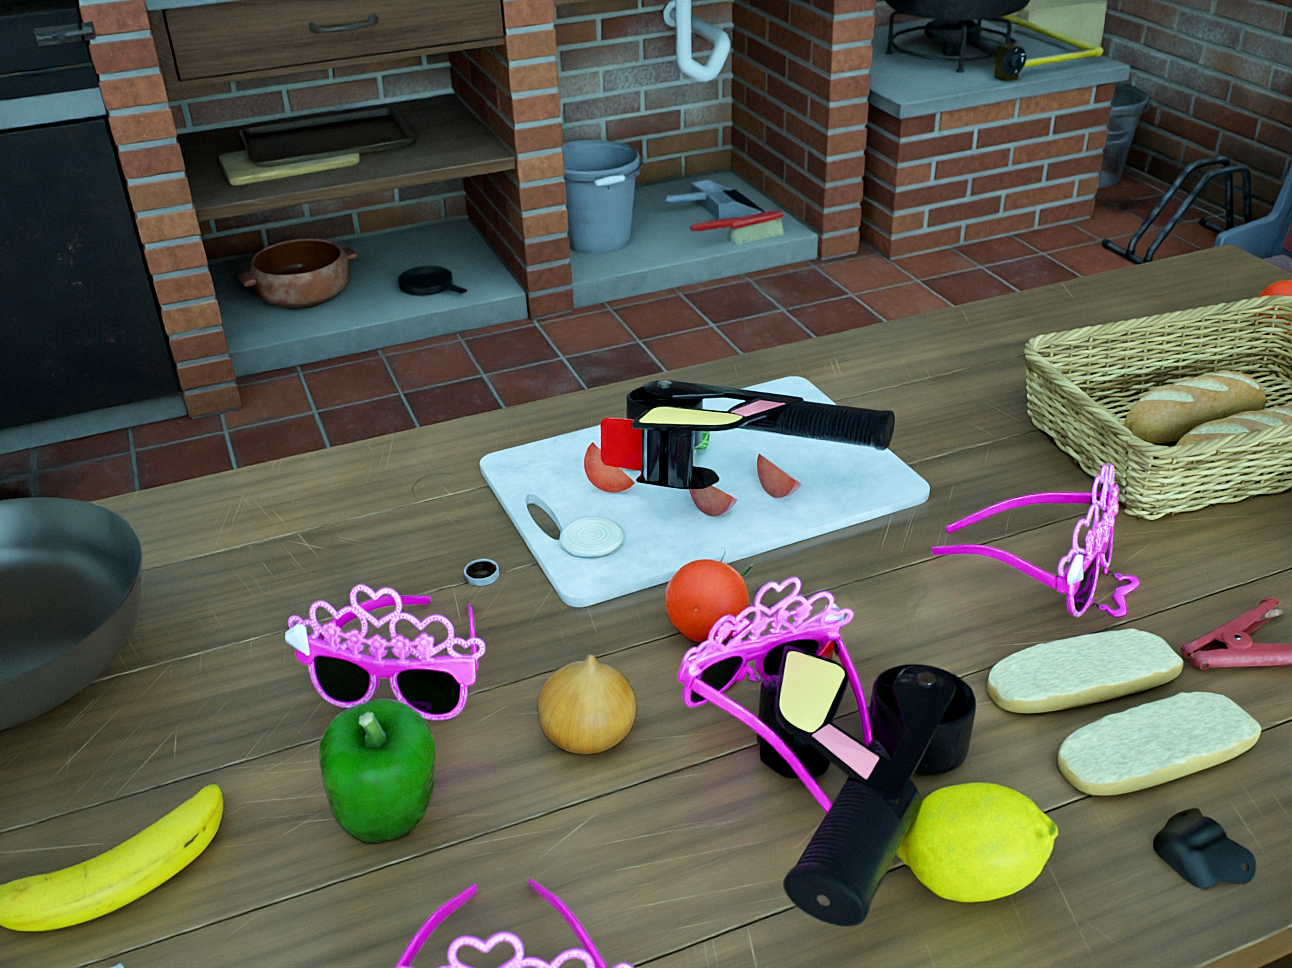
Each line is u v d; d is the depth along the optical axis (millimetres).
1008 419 1332
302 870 871
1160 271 1619
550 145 3003
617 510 1197
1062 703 963
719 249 3394
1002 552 1065
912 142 3295
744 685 1010
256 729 986
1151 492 1149
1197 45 3629
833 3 3098
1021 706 963
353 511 1229
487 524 1204
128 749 972
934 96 3240
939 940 809
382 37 2726
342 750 844
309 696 1015
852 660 1030
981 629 1056
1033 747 944
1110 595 1088
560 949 812
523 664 1039
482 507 1228
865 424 1156
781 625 969
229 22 2595
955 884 797
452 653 955
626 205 3352
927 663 1024
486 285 3252
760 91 3582
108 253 2617
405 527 1204
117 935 832
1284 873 843
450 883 858
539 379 2975
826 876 746
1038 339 1290
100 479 2676
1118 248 3443
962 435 1309
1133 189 3839
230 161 2976
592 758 949
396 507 1234
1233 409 1266
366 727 850
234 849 888
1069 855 861
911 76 3389
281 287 3089
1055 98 3397
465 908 841
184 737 981
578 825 896
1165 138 3828
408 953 756
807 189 3450
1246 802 894
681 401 1240
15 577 1112
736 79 3706
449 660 953
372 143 3046
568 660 1041
